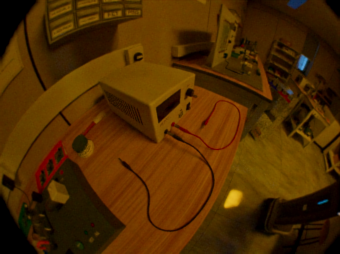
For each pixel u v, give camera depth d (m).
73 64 0.215
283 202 0.552
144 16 0.320
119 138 0.284
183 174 0.235
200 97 0.424
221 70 0.626
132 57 0.383
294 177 0.952
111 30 0.258
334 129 0.744
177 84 0.224
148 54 0.499
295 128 1.264
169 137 0.297
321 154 1.127
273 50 2.102
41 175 0.137
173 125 0.289
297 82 1.539
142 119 0.230
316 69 1.425
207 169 0.244
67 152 0.228
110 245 0.102
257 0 1.171
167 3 0.339
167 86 0.216
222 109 0.385
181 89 0.245
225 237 0.628
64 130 0.280
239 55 1.076
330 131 0.859
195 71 0.657
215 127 0.328
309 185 0.790
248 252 0.446
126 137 0.288
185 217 0.173
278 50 2.171
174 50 0.618
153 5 0.300
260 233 0.579
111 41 0.292
